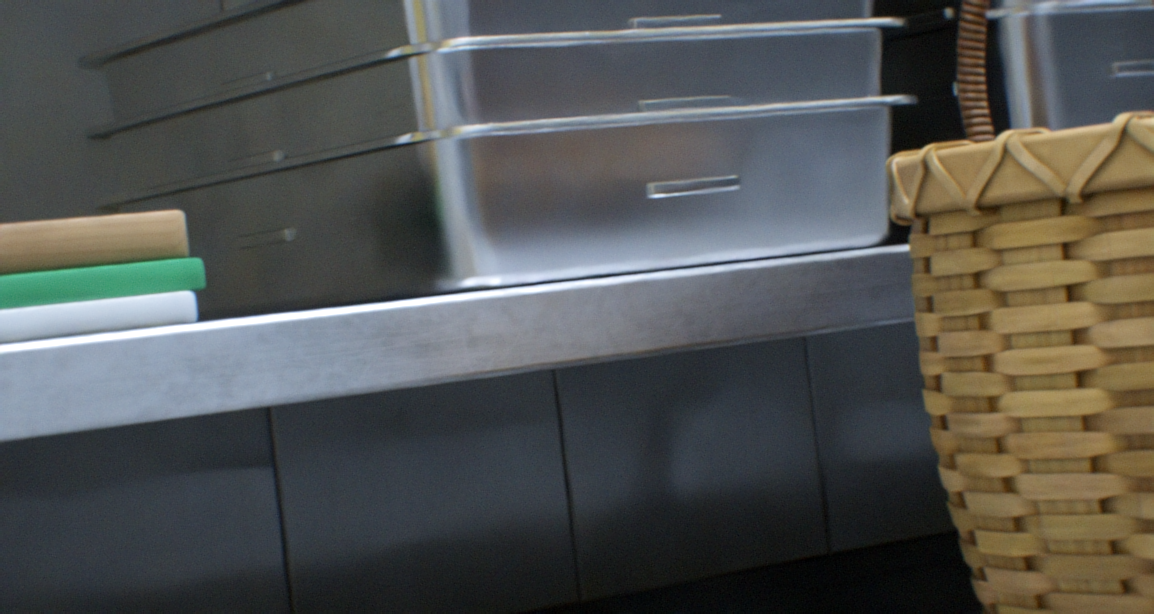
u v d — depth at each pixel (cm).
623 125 109.1
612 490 170.5
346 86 110.2
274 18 114.5
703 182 111.7
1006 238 84.9
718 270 99.1
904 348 184.3
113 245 96.3
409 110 106.6
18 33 150.4
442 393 164.0
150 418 86.4
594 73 109.1
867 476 181.9
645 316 97.1
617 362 171.2
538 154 107.3
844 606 153.2
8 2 150.2
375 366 90.9
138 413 86.1
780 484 177.8
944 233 88.2
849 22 115.4
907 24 118.6
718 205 112.5
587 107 109.0
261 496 157.0
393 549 161.6
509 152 106.5
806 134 115.1
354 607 159.9
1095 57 122.0
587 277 109.2
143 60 124.9
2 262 93.8
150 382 86.4
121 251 96.5
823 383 180.3
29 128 150.4
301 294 115.7
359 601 160.1
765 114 112.7
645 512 171.7
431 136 104.4
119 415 85.7
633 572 171.0
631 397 171.7
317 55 112.2
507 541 166.0
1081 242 82.7
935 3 123.9
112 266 95.8
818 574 170.2
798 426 178.9
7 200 149.5
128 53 124.8
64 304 94.2
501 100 106.6
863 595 157.2
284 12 113.7
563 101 108.3
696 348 98.4
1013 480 86.6
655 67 110.9
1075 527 84.3
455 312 92.8
